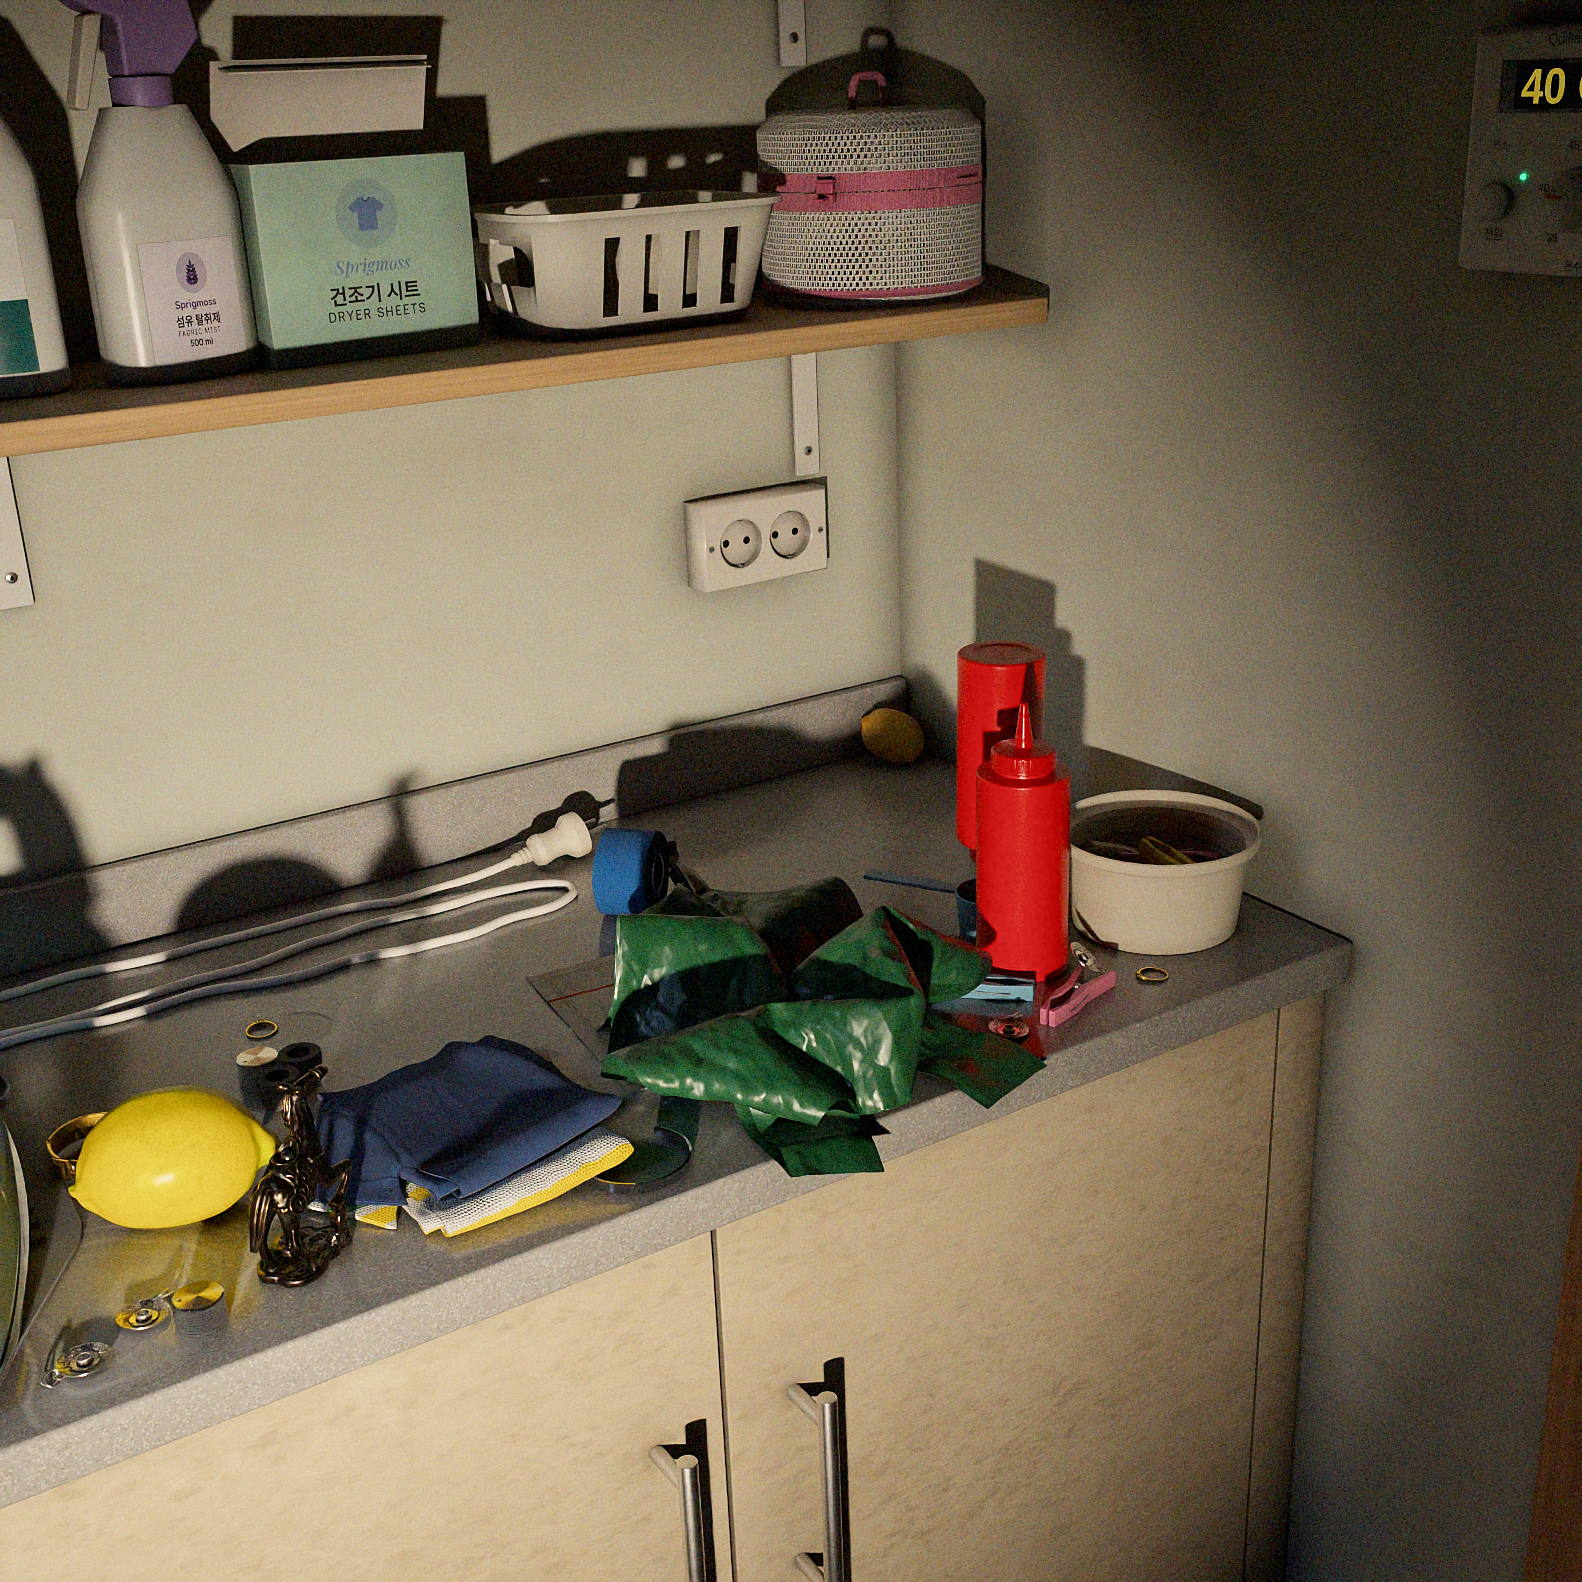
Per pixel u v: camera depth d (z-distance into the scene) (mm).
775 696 1585
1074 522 1408
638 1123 1075
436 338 1193
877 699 1627
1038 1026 1165
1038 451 1425
